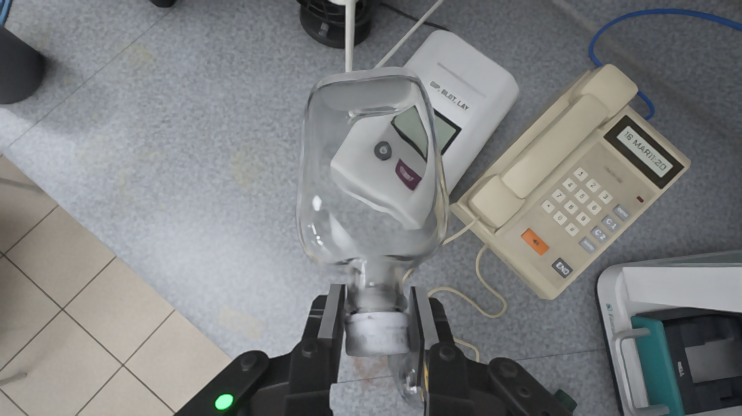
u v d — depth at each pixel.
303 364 0.102
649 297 0.305
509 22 0.430
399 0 0.422
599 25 0.430
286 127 0.379
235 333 0.335
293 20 0.404
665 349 0.291
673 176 0.337
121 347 1.134
